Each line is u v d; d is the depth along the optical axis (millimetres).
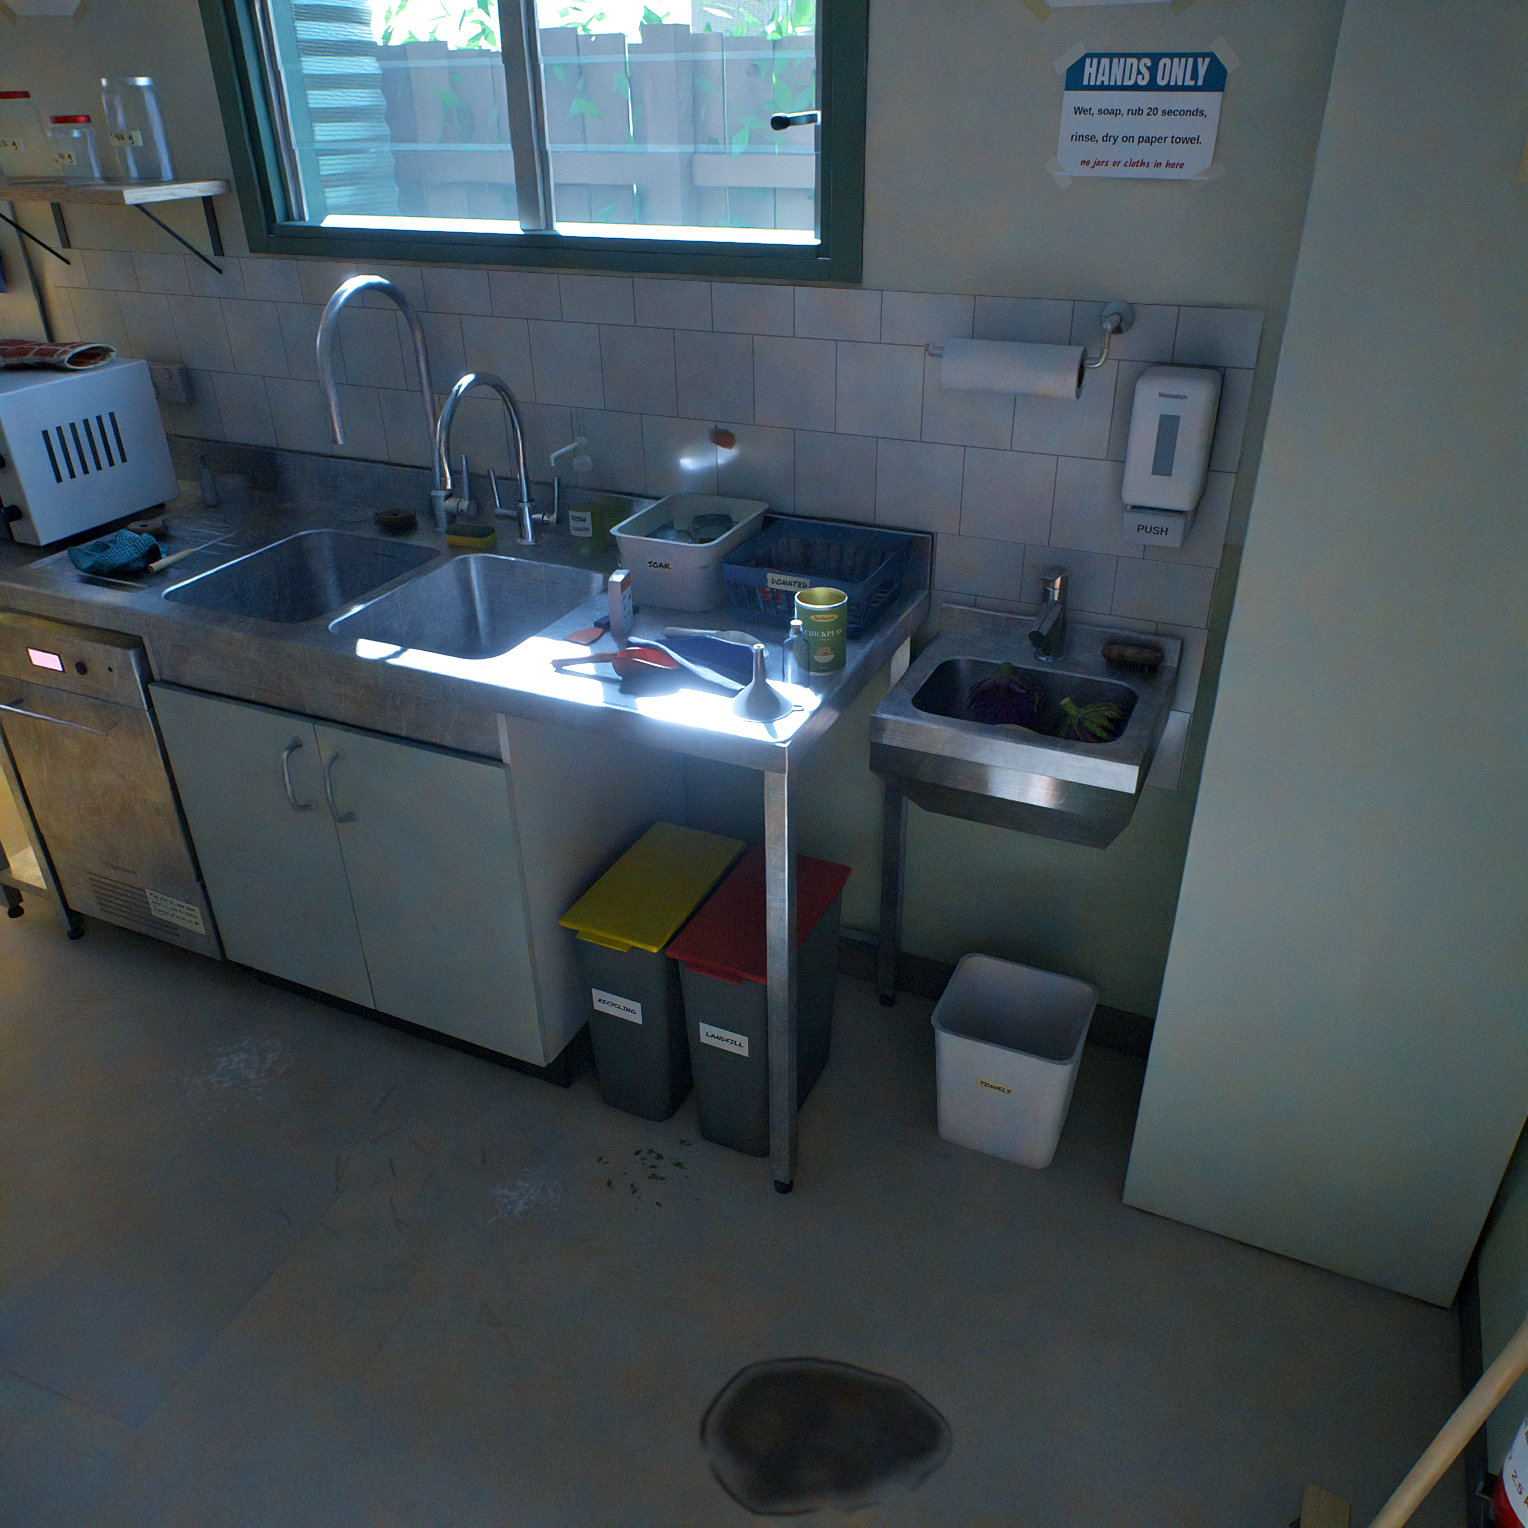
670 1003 2128
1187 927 1768
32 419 2275
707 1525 1627
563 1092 2326
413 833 2093
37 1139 2245
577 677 1827
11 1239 2051
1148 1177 2011
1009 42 1695
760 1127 2134
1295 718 1563
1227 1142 1911
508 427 2334
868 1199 2093
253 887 2371
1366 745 1540
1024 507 1977
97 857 2568
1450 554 1401
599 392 2215
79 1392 1808
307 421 2542
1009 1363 1823
